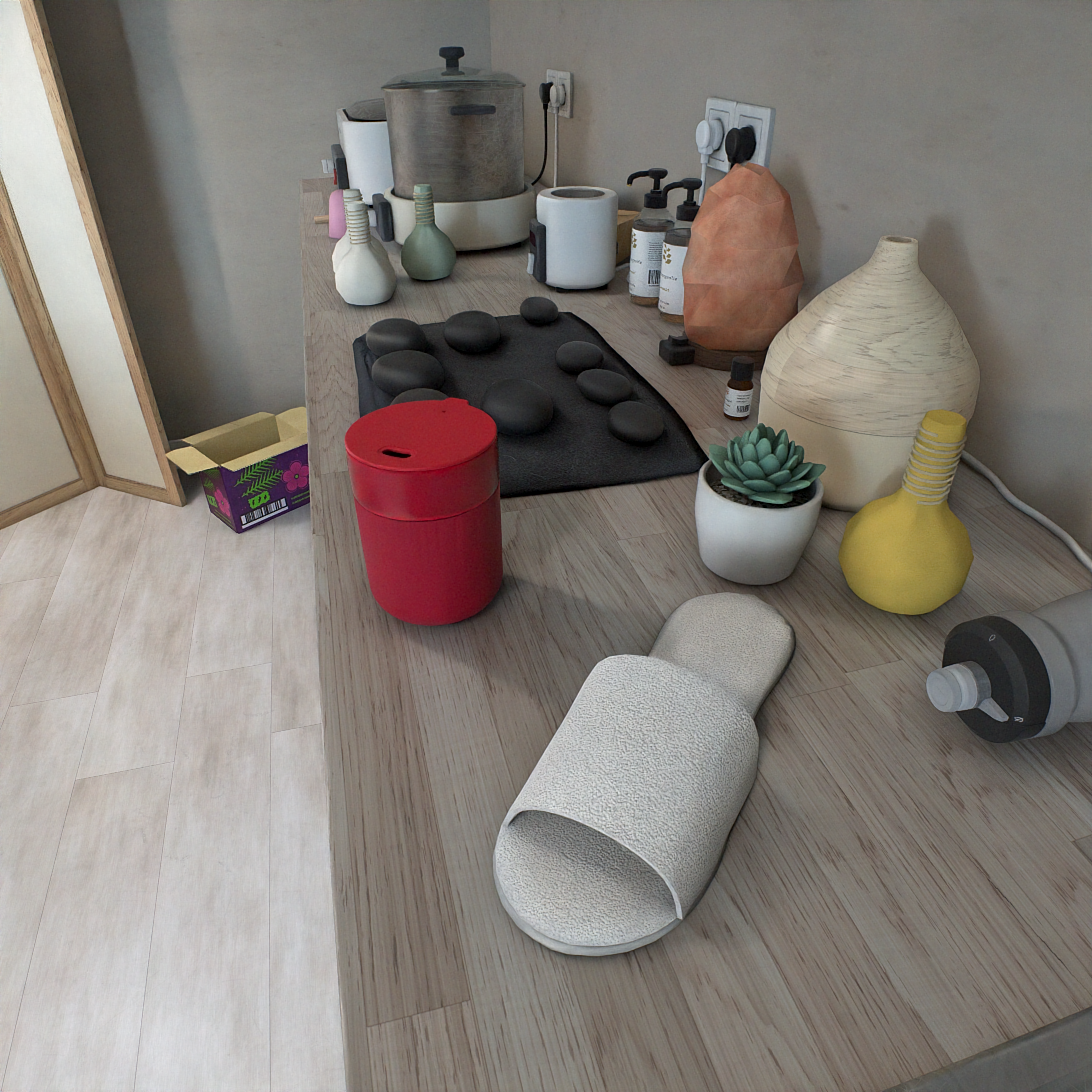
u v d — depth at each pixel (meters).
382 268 1.013
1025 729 0.379
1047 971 0.309
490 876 0.351
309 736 1.585
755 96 0.910
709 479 0.540
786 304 0.805
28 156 1.826
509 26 1.892
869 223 0.757
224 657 1.782
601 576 0.538
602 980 0.312
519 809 0.348
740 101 0.944
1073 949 0.317
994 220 0.610
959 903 0.336
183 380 2.389
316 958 1.204
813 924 0.330
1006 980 0.307
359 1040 0.292
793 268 0.799
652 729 0.352
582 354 0.790
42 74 1.670
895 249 0.538
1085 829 0.365
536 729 0.424
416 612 0.473
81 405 2.268
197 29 1.903
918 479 0.461
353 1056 0.288
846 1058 0.285
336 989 1.164
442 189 1.200
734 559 0.511
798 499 0.520
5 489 2.215
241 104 2.024
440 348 0.862
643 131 1.236
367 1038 0.293
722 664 0.450
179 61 1.931
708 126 0.975
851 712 0.432
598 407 0.736
